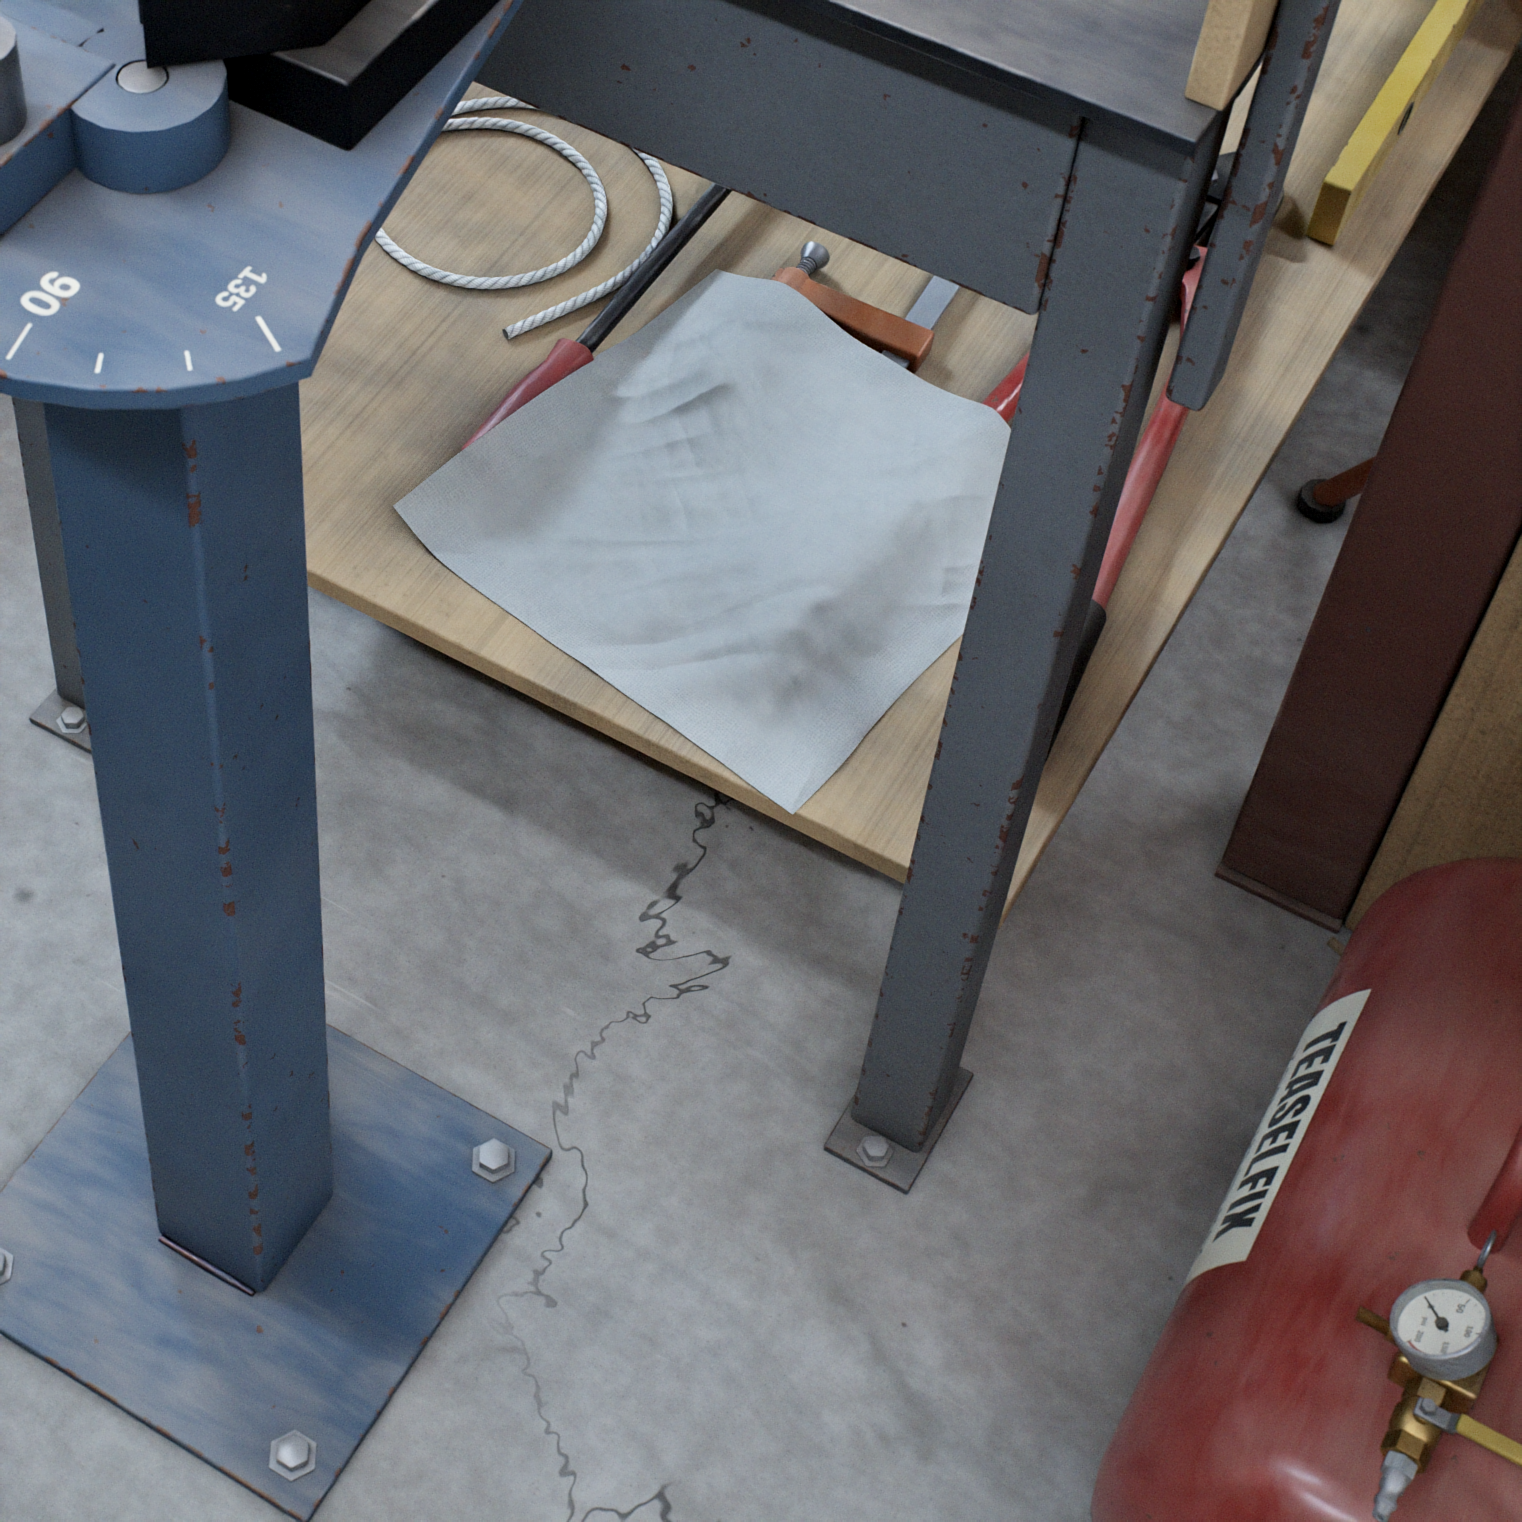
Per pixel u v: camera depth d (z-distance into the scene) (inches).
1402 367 90.54
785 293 77.87
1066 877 76.89
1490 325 60.47
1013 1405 66.83
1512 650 65.93
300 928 59.12
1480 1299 54.12
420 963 74.33
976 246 49.58
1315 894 75.66
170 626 49.09
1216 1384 57.34
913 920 64.14
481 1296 68.16
